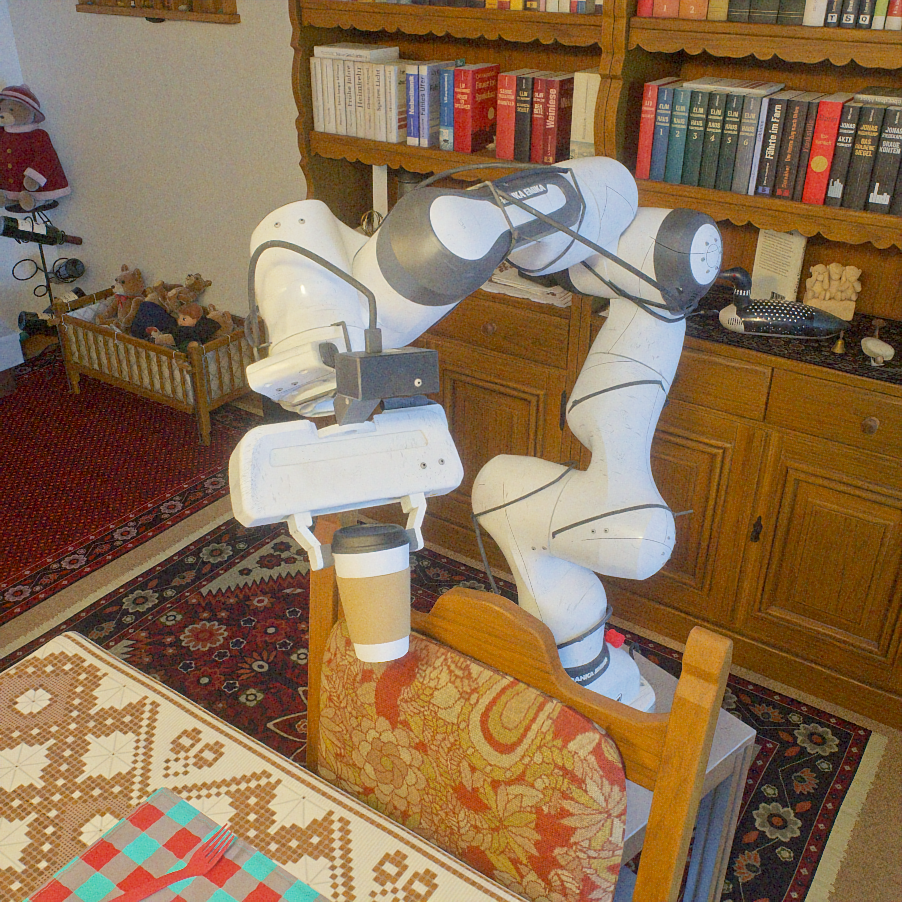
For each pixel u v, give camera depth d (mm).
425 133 2299
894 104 1730
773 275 2147
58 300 3402
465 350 2389
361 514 2853
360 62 2326
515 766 917
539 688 966
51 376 3706
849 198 1808
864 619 2037
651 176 2016
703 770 898
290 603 2478
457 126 2239
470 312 2328
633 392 1128
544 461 1158
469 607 990
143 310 3390
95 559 2648
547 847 924
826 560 2033
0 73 3518
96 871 915
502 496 1134
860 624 2048
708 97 1882
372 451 810
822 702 2173
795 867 1787
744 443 2047
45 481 3019
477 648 1000
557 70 2346
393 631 770
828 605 2074
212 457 3158
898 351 1954
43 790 1002
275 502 757
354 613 769
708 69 2140
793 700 2173
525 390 2320
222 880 906
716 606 2259
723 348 1984
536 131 2128
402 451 819
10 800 991
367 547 756
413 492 814
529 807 921
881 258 2089
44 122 3622
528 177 903
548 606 1159
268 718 2119
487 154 2240
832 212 1819
